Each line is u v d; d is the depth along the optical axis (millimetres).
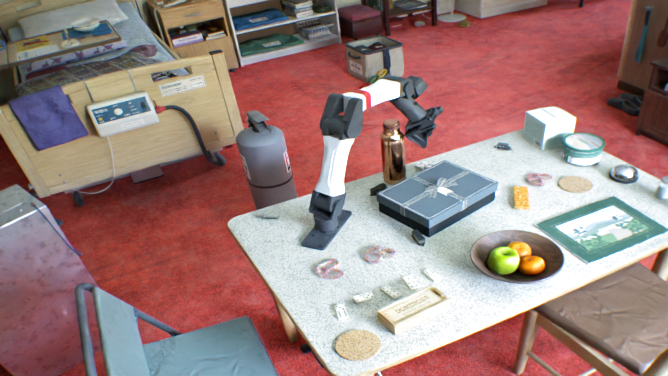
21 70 3592
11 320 1894
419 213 1576
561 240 1522
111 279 2613
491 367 1983
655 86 2944
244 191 3123
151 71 2574
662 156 2978
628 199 1643
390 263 1529
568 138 1837
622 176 1698
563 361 1963
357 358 1265
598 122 3355
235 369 1582
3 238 1747
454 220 1633
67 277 1981
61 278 1965
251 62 4747
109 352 1325
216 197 3102
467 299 1387
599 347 1509
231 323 1735
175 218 2975
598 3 5275
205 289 2495
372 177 1891
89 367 1240
